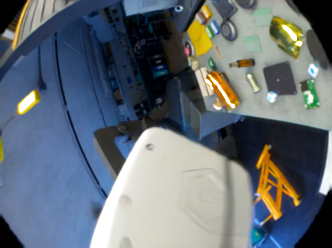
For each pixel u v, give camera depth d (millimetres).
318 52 96
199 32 762
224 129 2636
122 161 85
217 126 1723
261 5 224
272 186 1337
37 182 681
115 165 81
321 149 481
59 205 812
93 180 1647
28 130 758
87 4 333
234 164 92
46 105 1104
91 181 1594
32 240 281
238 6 335
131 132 108
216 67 784
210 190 67
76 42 2185
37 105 943
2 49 319
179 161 75
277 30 191
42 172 792
